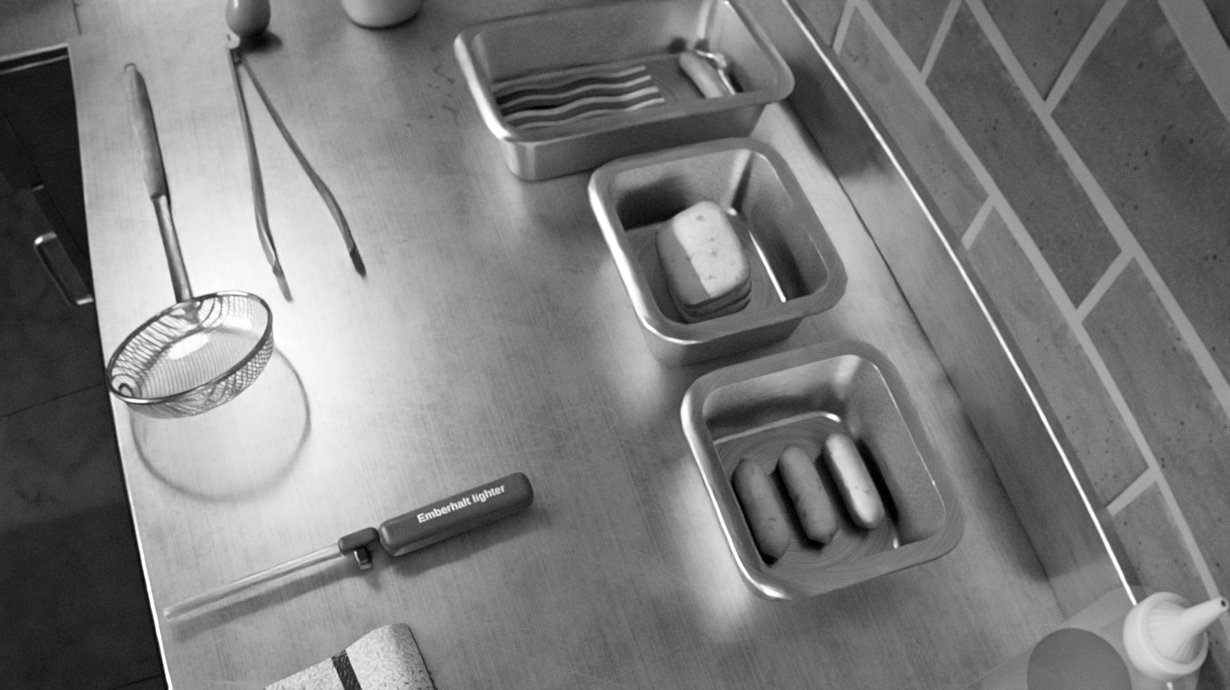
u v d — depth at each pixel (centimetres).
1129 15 47.1
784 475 68.9
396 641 63.2
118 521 167.1
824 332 74.2
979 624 67.6
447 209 77.1
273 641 66.8
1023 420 65.7
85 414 173.1
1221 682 54.7
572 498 70.0
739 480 68.3
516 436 71.4
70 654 160.3
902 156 69.7
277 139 79.3
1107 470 60.0
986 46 56.2
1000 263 63.5
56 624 161.8
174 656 66.4
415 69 81.8
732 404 67.6
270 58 82.5
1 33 86.4
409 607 67.6
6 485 169.1
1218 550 52.0
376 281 75.1
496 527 69.3
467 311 74.3
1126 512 59.5
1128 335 53.7
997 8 54.4
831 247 68.7
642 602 67.8
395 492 70.0
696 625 67.4
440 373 72.8
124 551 165.6
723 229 70.1
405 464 70.6
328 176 78.1
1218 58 44.1
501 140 76.3
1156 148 47.1
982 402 69.8
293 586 67.9
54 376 175.4
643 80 80.4
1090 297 56.2
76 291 180.9
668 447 71.2
